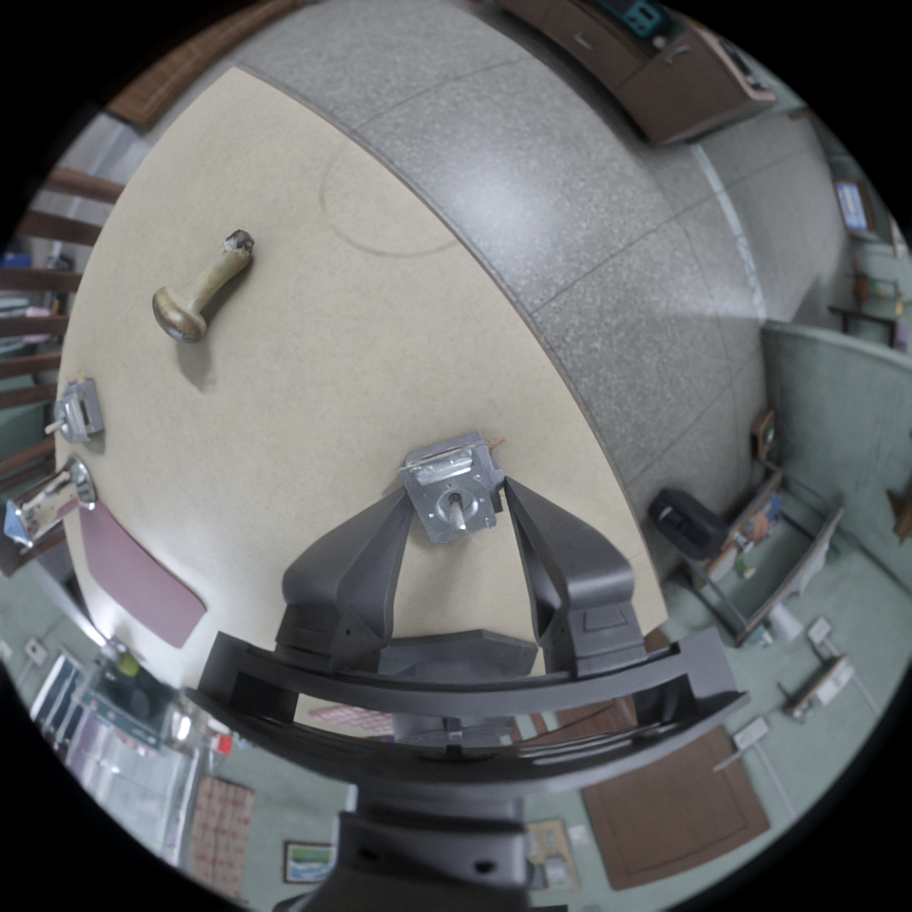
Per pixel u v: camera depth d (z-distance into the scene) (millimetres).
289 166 67
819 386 612
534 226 659
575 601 58
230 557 155
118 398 92
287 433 125
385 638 91
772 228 559
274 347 106
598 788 782
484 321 114
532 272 728
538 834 656
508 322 116
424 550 167
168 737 198
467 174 563
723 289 761
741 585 1150
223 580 165
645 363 896
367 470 139
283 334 104
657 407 987
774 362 870
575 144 504
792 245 580
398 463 139
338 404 122
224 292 89
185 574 160
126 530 133
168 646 229
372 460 137
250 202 71
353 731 415
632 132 446
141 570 151
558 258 711
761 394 1040
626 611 56
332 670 52
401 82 344
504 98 407
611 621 55
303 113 51
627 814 521
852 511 527
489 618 212
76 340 62
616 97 327
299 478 136
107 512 120
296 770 1029
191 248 72
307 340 107
